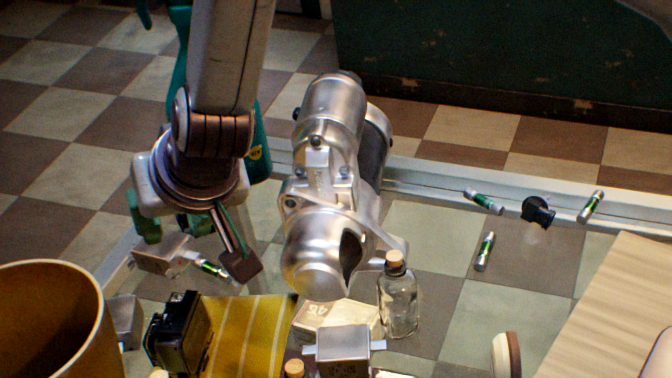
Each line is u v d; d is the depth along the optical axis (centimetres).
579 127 254.7
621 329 71.5
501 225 223.6
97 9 329.3
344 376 70.6
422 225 225.1
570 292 204.2
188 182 55.1
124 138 262.6
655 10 35.7
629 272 76.5
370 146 82.8
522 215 83.2
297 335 103.3
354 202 73.7
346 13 252.5
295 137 73.4
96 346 55.4
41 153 258.8
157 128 265.8
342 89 75.0
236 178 58.1
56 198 241.8
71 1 335.7
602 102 248.4
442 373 187.9
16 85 289.6
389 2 244.9
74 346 66.6
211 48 42.7
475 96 260.6
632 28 227.5
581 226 89.1
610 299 74.1
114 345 59.1
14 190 245.6
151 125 267.2
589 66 240.7
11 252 225.4
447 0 238.4
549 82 249.1
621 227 87.6
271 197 237.2
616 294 74.5
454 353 191.9
